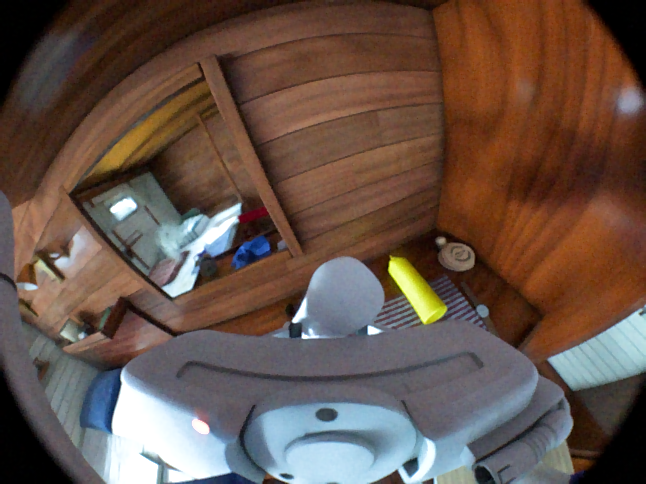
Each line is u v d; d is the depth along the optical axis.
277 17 0.157
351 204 0.432
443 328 0.083
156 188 0.245
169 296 0.391
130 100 0.145
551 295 0.203
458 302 0.366
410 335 0.084
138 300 0.367
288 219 0.401
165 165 0.232
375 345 0.079
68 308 0.242
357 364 0.065
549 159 0.155
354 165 0.375
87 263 0.237
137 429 0.213
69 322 0.219
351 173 0.384
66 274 0.205
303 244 0.457
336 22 0.183
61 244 0.171
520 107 0.163
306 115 0.284
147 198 0.246
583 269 0.126
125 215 0.238
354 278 0.102
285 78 0.232
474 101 0.249
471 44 0.166
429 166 0.438
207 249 0.360
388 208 0.479
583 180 0.103
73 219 0.174
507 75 0.149
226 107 0.216
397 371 0.058
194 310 0.469
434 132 0.378
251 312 0.544
